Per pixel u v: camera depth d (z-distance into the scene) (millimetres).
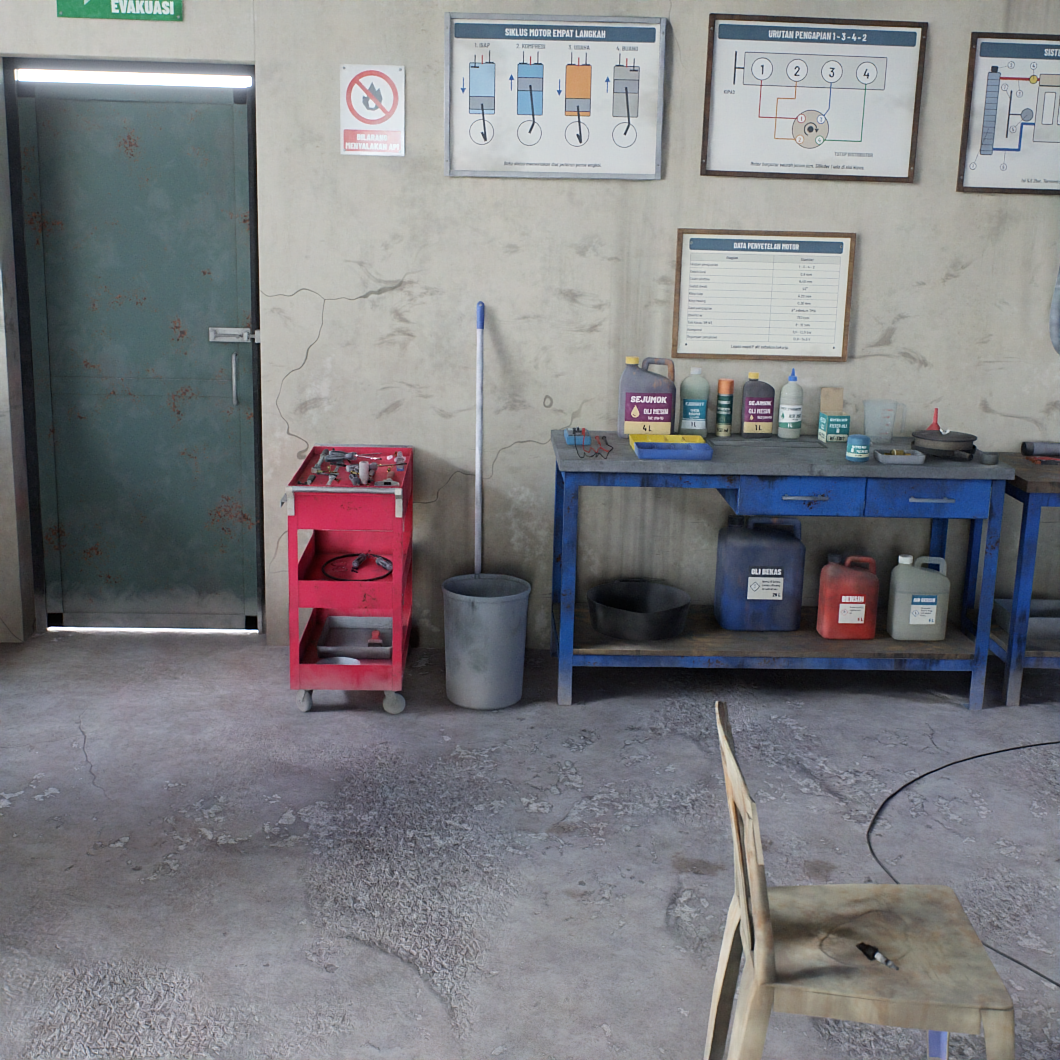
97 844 3664
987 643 4772
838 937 2432
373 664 4801
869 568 4899
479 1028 2901
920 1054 2853
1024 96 4929
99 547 5349
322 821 3834
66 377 5190
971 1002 2243
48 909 3329
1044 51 4896
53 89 4949
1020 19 4876
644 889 3505
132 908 3344
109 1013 2917
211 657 5151
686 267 5013
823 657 4765
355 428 5117
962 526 5296
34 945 3170
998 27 4879
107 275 5114
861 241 5032
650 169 4936
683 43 4850
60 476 5279
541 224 4974
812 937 2429
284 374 5061
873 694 4952
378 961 3143
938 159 4976
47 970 3071
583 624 4995
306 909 3362
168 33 4775
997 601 5151
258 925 3283
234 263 5122
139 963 3108
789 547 4900
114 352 5179
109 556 5359
